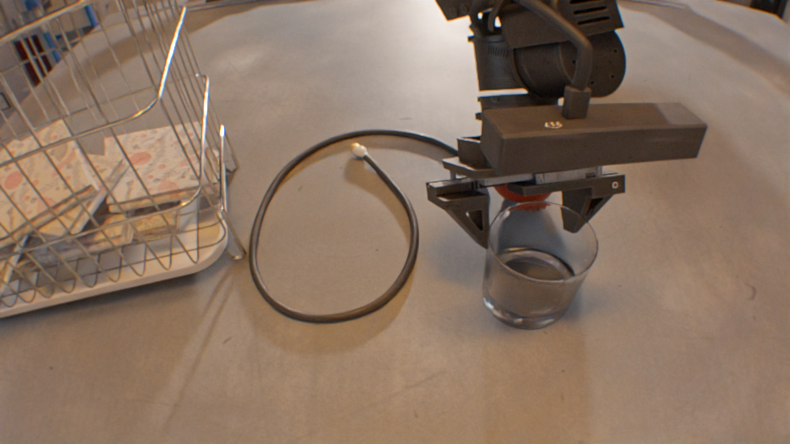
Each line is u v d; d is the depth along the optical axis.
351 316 0.407
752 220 0.462
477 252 0.451
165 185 0.418
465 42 0.708
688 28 0.776
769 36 0.798
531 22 0.260
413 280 0.435
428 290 0.428
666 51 0.703
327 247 0.463
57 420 0.346
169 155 0.448
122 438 0.341
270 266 0.451
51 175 0.358
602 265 0.435
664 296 0.409
